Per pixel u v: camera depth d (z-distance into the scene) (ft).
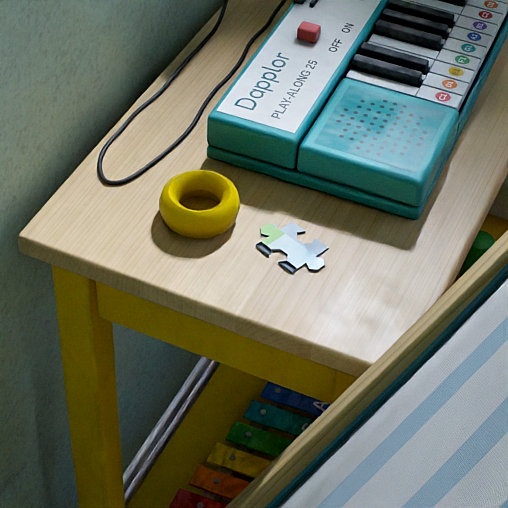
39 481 4.146
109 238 3.318
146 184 3.472
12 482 3.946
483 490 1.598
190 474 4.647
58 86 3.398
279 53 3.653
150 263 3.257
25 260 3.551
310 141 3.396
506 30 3.944
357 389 2.750
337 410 2.805
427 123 3.467
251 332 3.146
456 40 3.782
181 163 3.538
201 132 3.638
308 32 3.673
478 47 3.761
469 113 3.694
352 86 3.574
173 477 4.634
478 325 2.200
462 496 1.684
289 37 3.712
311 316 3.144
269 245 3.306
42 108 3.355
